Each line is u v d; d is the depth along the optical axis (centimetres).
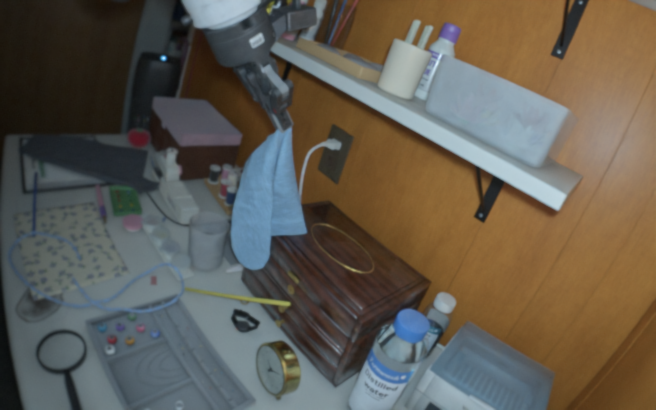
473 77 59.0
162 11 152.2
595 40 49.9
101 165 55.3
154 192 60.3
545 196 32.7
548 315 54.4
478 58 58.4
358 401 38.0
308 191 77.7
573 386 52.4
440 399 41.8
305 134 77.5
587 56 50.6
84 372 24.0
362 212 70.6
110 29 127.9
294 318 45.5
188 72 108.0
